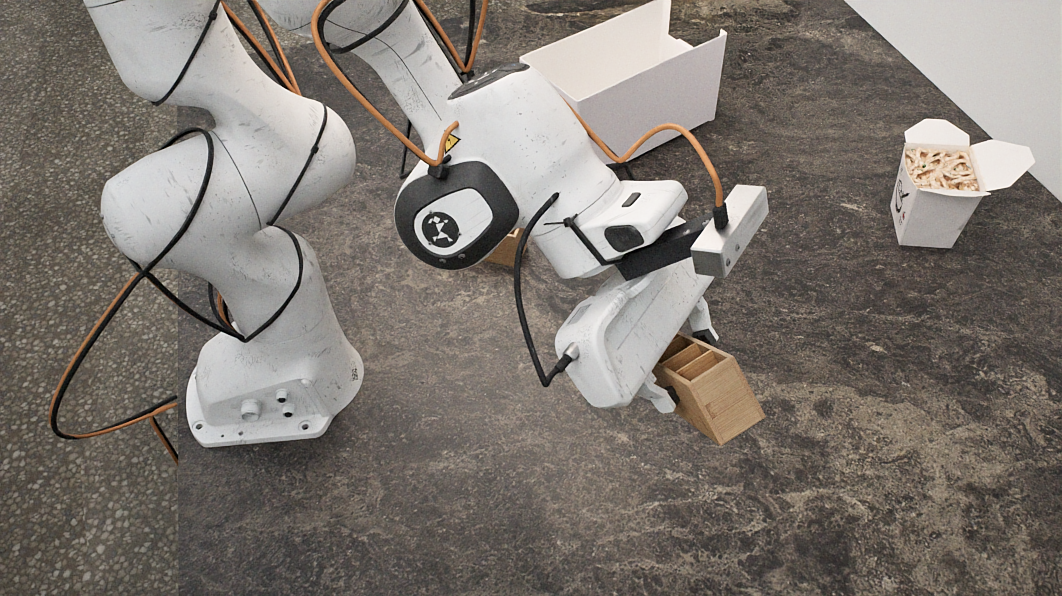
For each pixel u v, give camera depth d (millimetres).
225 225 832
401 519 978
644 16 1430
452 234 699
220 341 1047
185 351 1158
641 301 735
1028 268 1209
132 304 2417
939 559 925
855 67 1560
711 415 699
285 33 3381
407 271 1246
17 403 2195
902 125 1440
